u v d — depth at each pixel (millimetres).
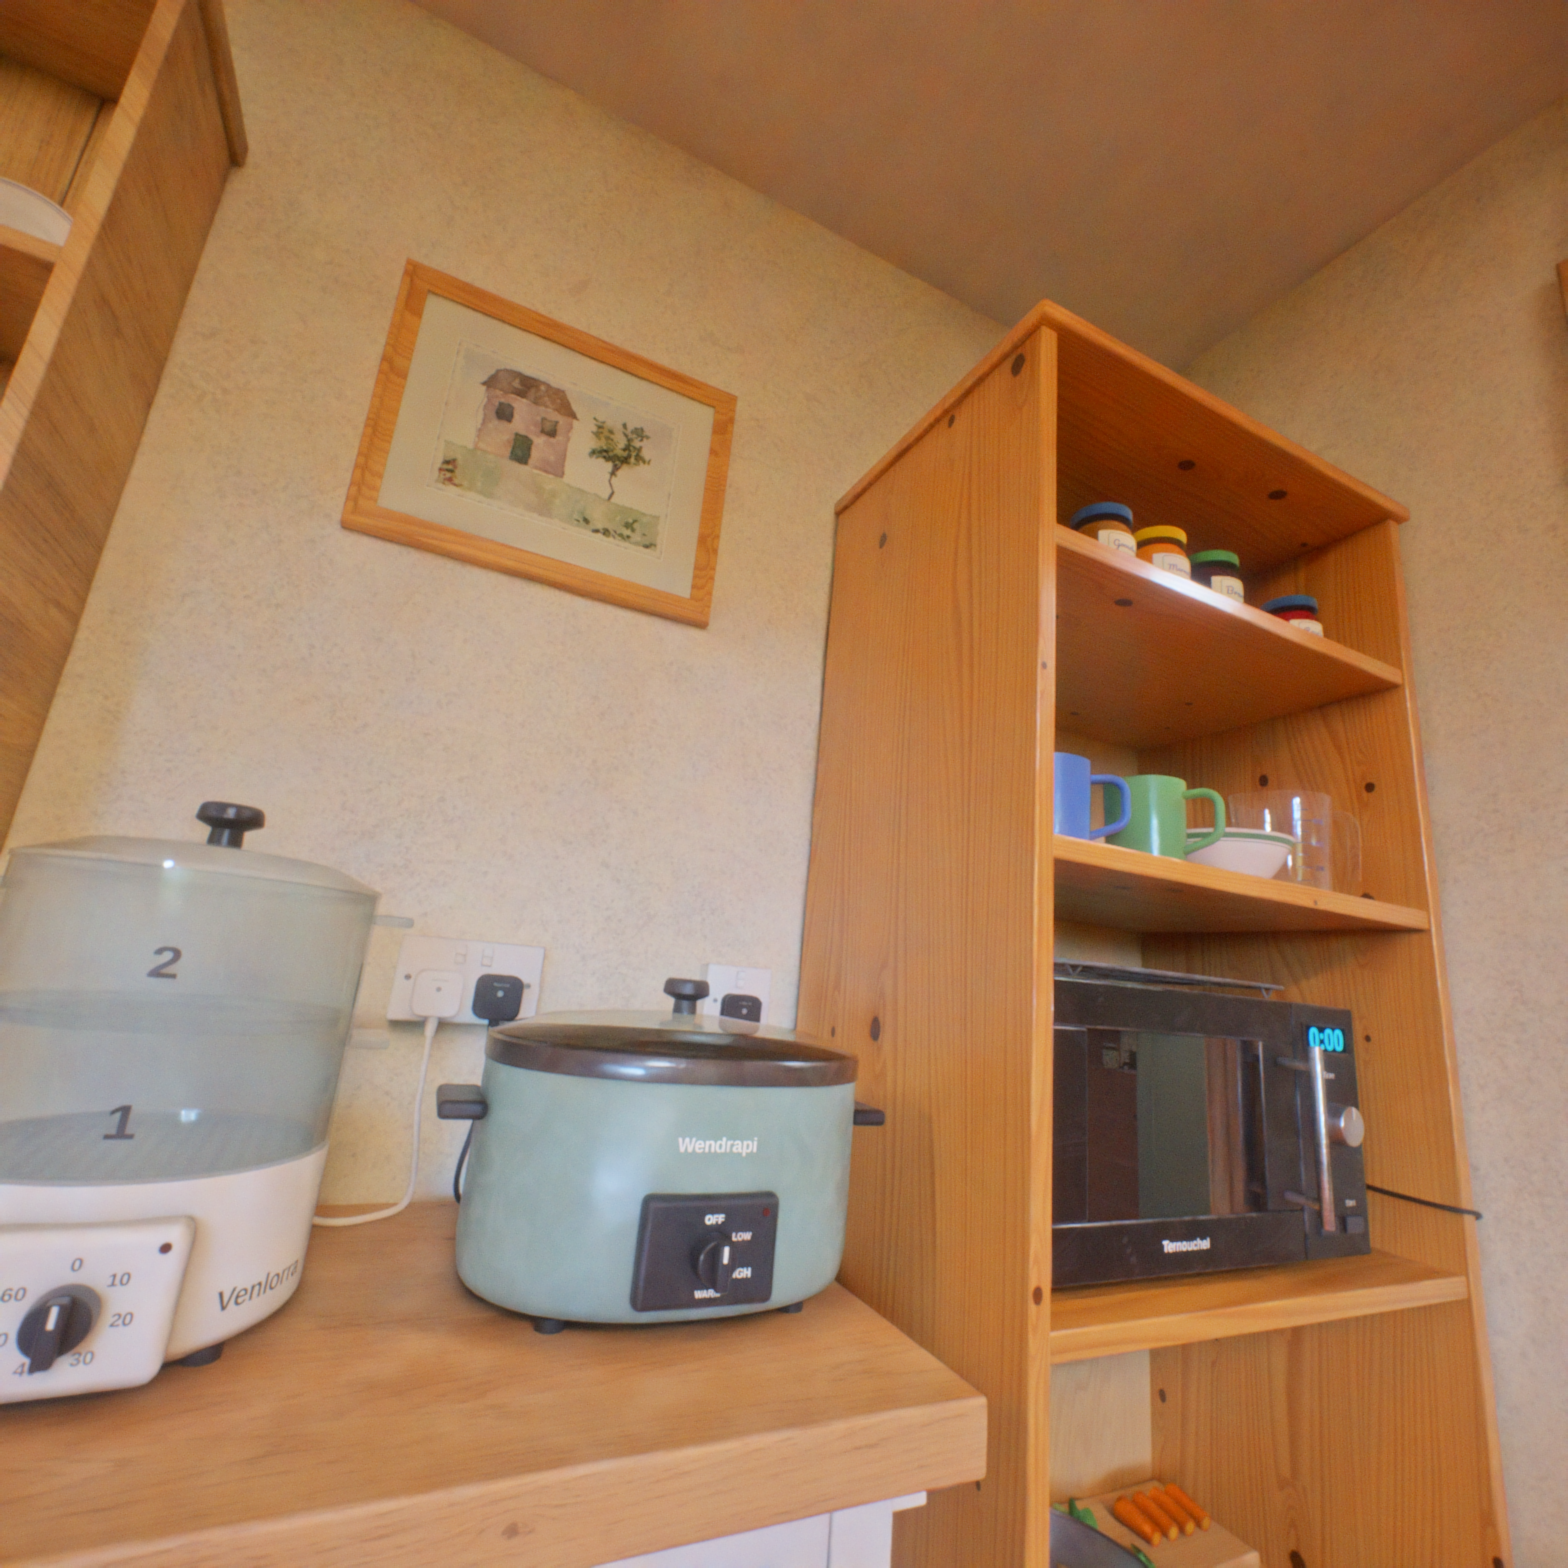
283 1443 388
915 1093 760
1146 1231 708
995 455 840
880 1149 793
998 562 800
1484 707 977
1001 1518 579
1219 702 1116
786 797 1076
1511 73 1007
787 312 1232
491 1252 530
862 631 1038
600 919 936
